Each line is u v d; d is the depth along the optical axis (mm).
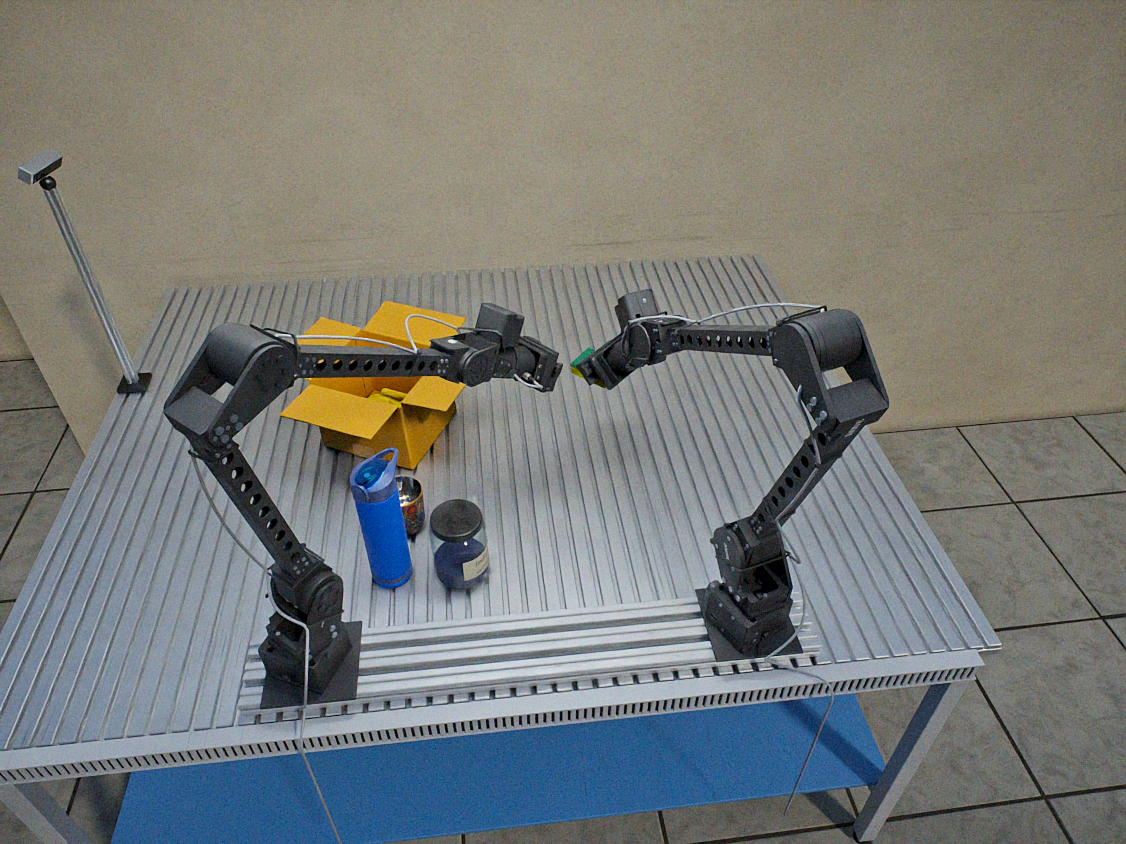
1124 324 2719
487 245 2227
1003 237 2428
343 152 2011
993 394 2855
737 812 1890
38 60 1793
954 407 2873
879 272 2453
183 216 2064
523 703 1231
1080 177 2327
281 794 1688
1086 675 2165
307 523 1506
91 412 2417
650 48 1943
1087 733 2040
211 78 1862
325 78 1893
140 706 1223
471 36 1875
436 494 1562
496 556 1445
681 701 1255
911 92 2098
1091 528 2563
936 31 2004
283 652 1165
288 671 1188
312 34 1829
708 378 1843
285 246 2153
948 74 2079
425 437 1630
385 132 1992
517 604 1366
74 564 1430
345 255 2192
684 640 1298
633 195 2186
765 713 1829
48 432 2905
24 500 2650
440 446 1667
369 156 2025
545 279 2173
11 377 3153
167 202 2036
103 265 2122
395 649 1264
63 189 1982
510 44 1897
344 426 1457
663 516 1519
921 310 2569
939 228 2378
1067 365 2809
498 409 1758
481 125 2011
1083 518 2596
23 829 1858
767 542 1172
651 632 1294
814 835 1851
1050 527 2566
